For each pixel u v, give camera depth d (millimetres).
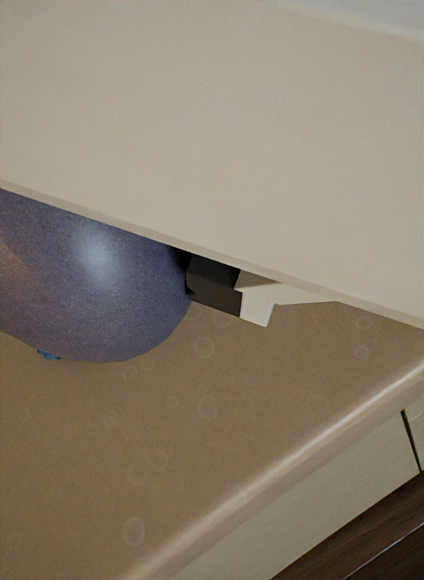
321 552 1011
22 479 229
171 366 225
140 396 225
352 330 209
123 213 60
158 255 105
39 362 242
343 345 208
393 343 204
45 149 54
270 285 89
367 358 205
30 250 99
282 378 211
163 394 222
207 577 529
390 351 203
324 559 1007
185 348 225
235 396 214
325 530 806
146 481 215
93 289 102
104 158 52
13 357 246
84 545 214
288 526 570
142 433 220
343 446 224
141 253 103
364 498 758
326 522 733
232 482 206
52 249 99
